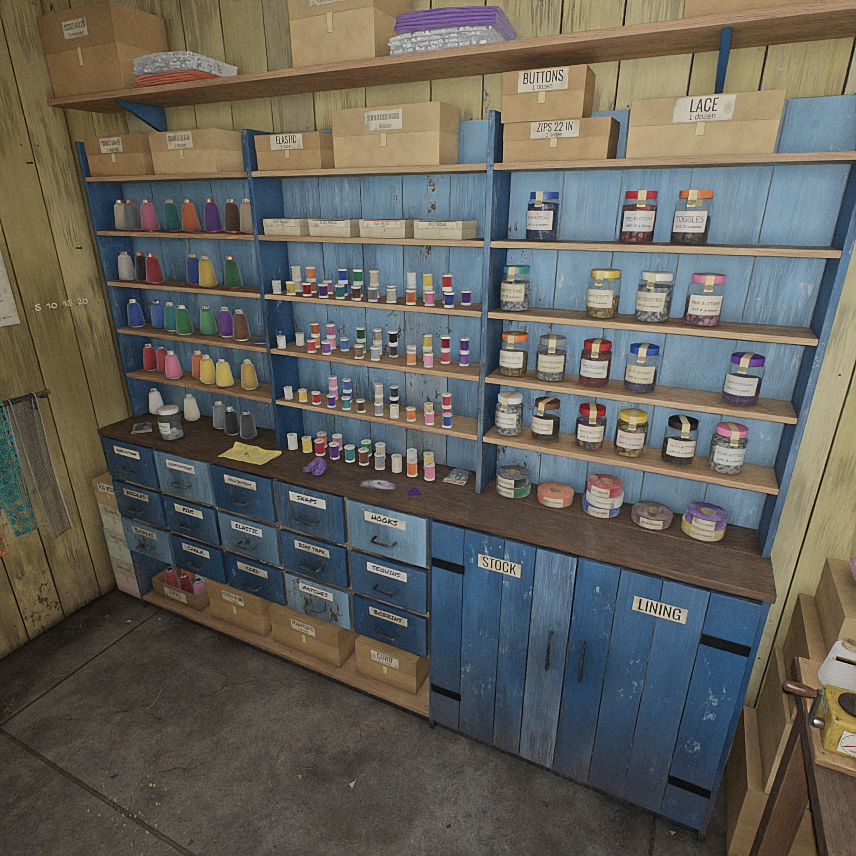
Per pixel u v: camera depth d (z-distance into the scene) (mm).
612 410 1644
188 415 2368
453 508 1694
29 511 2344
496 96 1505
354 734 2009
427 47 1345
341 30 1415
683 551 1482
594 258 1525
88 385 2489
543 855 1634
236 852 1642
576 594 1541
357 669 2179
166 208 2025
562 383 1573
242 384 2130
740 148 1197
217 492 2084
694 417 1550
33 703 2135
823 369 1387
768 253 1229
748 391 1368
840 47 1179
